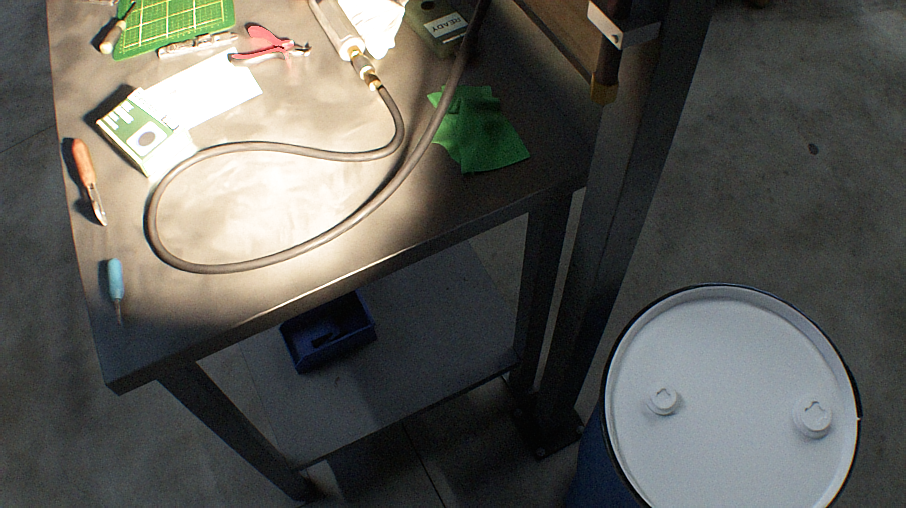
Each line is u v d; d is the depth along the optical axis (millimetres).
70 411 1640
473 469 1567
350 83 993
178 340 785
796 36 2332
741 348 966
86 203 895
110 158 936
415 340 1522
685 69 627
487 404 1649
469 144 910
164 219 876
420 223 863
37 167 2081
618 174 754
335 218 870
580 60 862
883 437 1550
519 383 1603
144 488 1540
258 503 1528
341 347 1478
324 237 840
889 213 1912
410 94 978
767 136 2071
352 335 1452
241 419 1109
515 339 1467
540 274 1167
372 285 1595
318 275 828
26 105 2245
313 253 844
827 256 1838
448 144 912
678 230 1893
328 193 890
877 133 2085
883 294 1767
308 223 867
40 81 2308
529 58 969
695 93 2167
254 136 945
